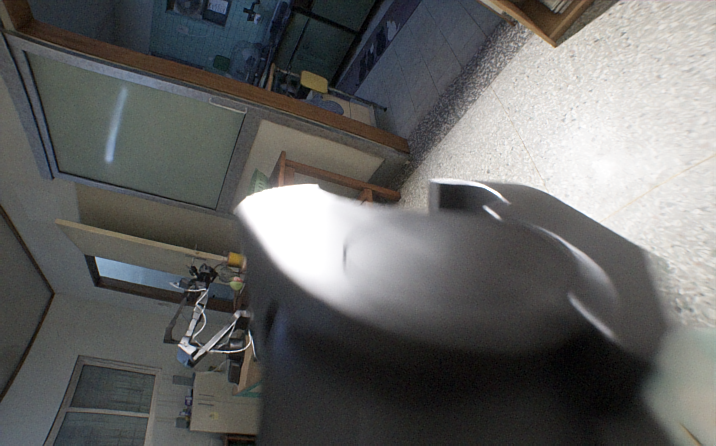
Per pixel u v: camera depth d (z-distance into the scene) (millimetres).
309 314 51
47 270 2994
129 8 3242
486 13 1589
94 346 3356
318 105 2000
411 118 2086
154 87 1506
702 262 675
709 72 738
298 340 54
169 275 4241
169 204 2203
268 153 1920
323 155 1954
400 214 75
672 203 744
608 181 905
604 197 908
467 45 1695
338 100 2302
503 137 1353
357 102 3008
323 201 87
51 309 3338
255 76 3619
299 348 52
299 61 3431
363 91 2936
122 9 3241
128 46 3585
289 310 56
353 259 55
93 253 2586
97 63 1368
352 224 71
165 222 2439
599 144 951
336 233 66
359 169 2057
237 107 1646
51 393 2952
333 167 2034
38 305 3126
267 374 51
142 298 3527
